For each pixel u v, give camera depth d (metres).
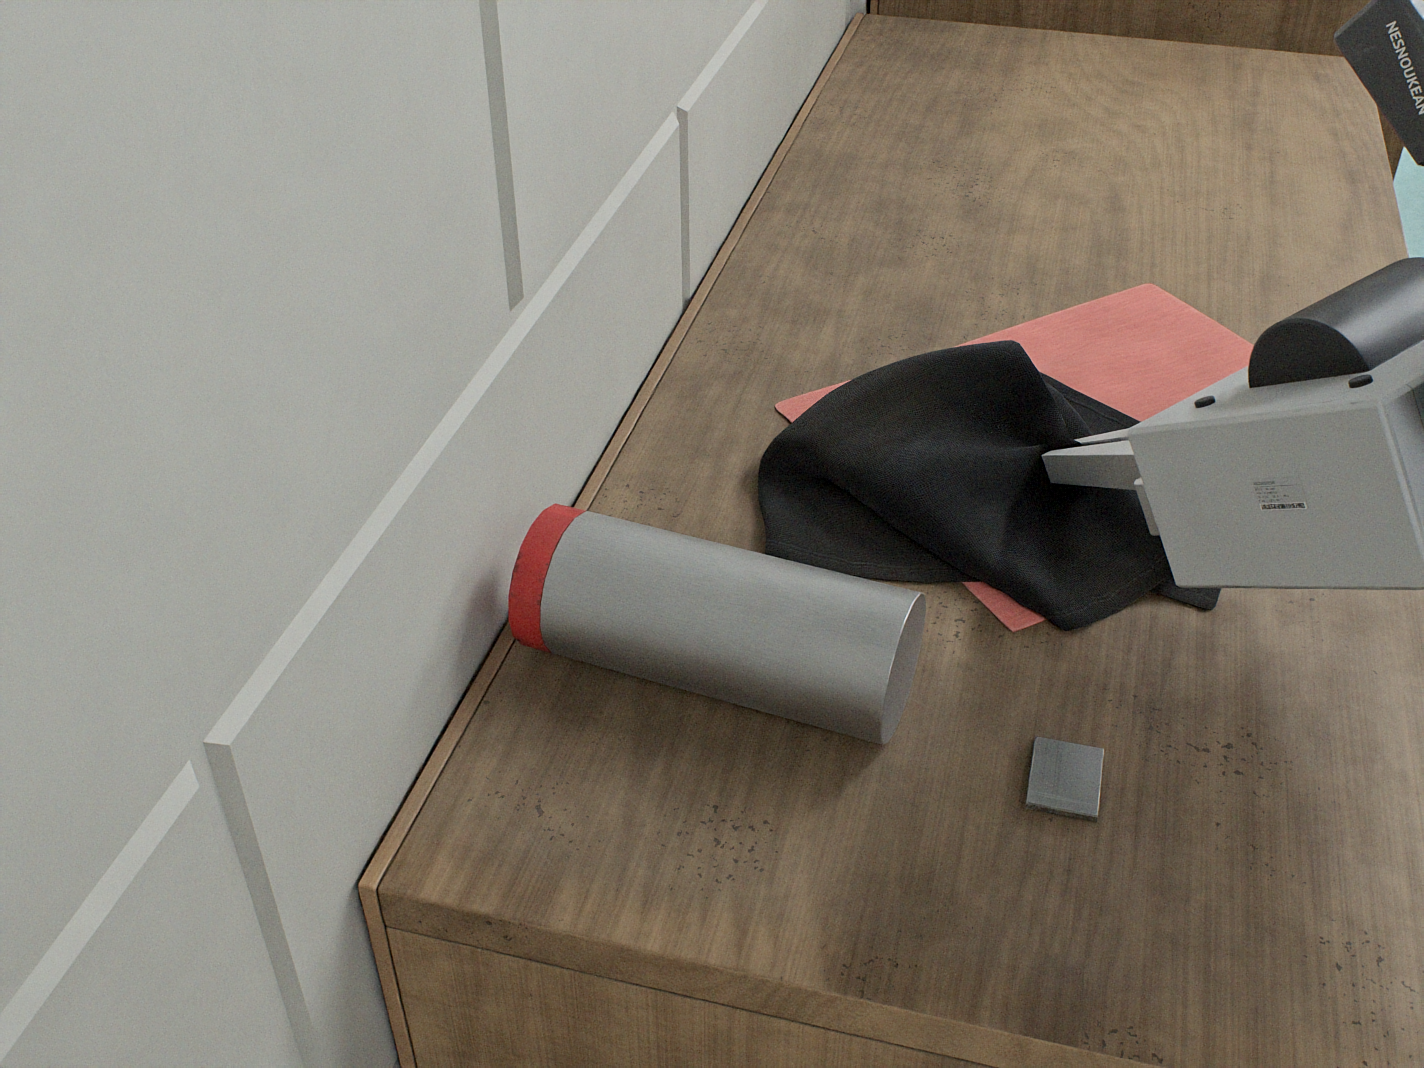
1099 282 0.729
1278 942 0.422
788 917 0.429
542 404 0.541
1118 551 0.548
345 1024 0.455
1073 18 1.061
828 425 0.580
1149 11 1.044
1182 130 0.877
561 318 0.546
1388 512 0.379
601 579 0.481
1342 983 0.411
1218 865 0.444
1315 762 0.477
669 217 0.666
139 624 0.314
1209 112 0.898
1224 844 0.450
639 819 0.459
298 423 0.367
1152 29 1.051
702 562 0.478
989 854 0.447
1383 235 0.769
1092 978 0.413
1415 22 0.362
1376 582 0.391
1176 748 0.482
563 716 0.494
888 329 0.694
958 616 0.533
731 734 0.487
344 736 0.422
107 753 0.310
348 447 0.395
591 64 0.533
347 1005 0.454
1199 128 0.879
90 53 0.270
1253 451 0.408
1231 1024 0.401
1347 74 0.948
